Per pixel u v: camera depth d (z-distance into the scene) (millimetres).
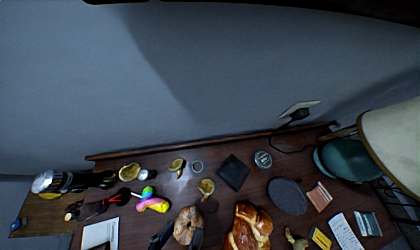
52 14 68
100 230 270
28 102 128
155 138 321
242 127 359
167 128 271
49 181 182
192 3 78
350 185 352
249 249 221
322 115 394
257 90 189
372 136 213
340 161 301
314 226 293
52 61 94
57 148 275
